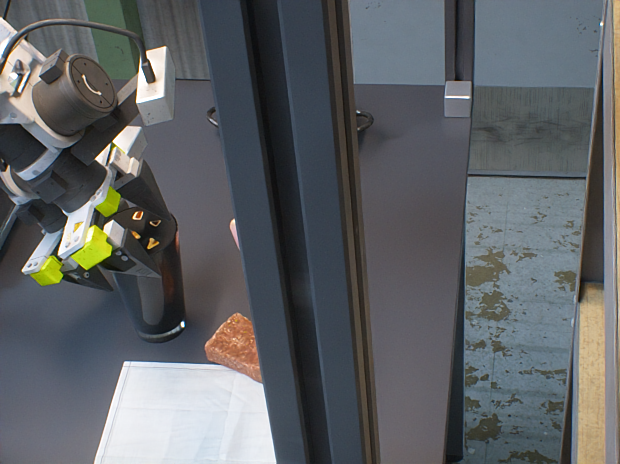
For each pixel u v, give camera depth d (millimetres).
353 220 438
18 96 962
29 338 1399
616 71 928
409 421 1258
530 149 2791
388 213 1512
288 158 401
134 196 1110
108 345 1380
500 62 2638
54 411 1311
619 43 956
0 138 988
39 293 1456
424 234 1476
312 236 412
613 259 771
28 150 998
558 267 2622
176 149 1651
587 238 1269
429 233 1477
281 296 436
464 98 1627
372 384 511
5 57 944
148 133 1685
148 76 972
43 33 3113
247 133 385
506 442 2278
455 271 1422
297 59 362
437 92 1700
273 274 428
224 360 1326
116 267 1041
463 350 2034
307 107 374
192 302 1421
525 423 2308
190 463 1240
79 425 1293
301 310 452
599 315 1272
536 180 2851
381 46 2655
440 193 1532
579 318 1270
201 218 1536
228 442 1256
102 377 1343
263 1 360
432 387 1290
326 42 356
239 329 1350
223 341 1338
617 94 905
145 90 968
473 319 2527
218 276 1451
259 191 401
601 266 1293
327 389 469
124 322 1406
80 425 1293
